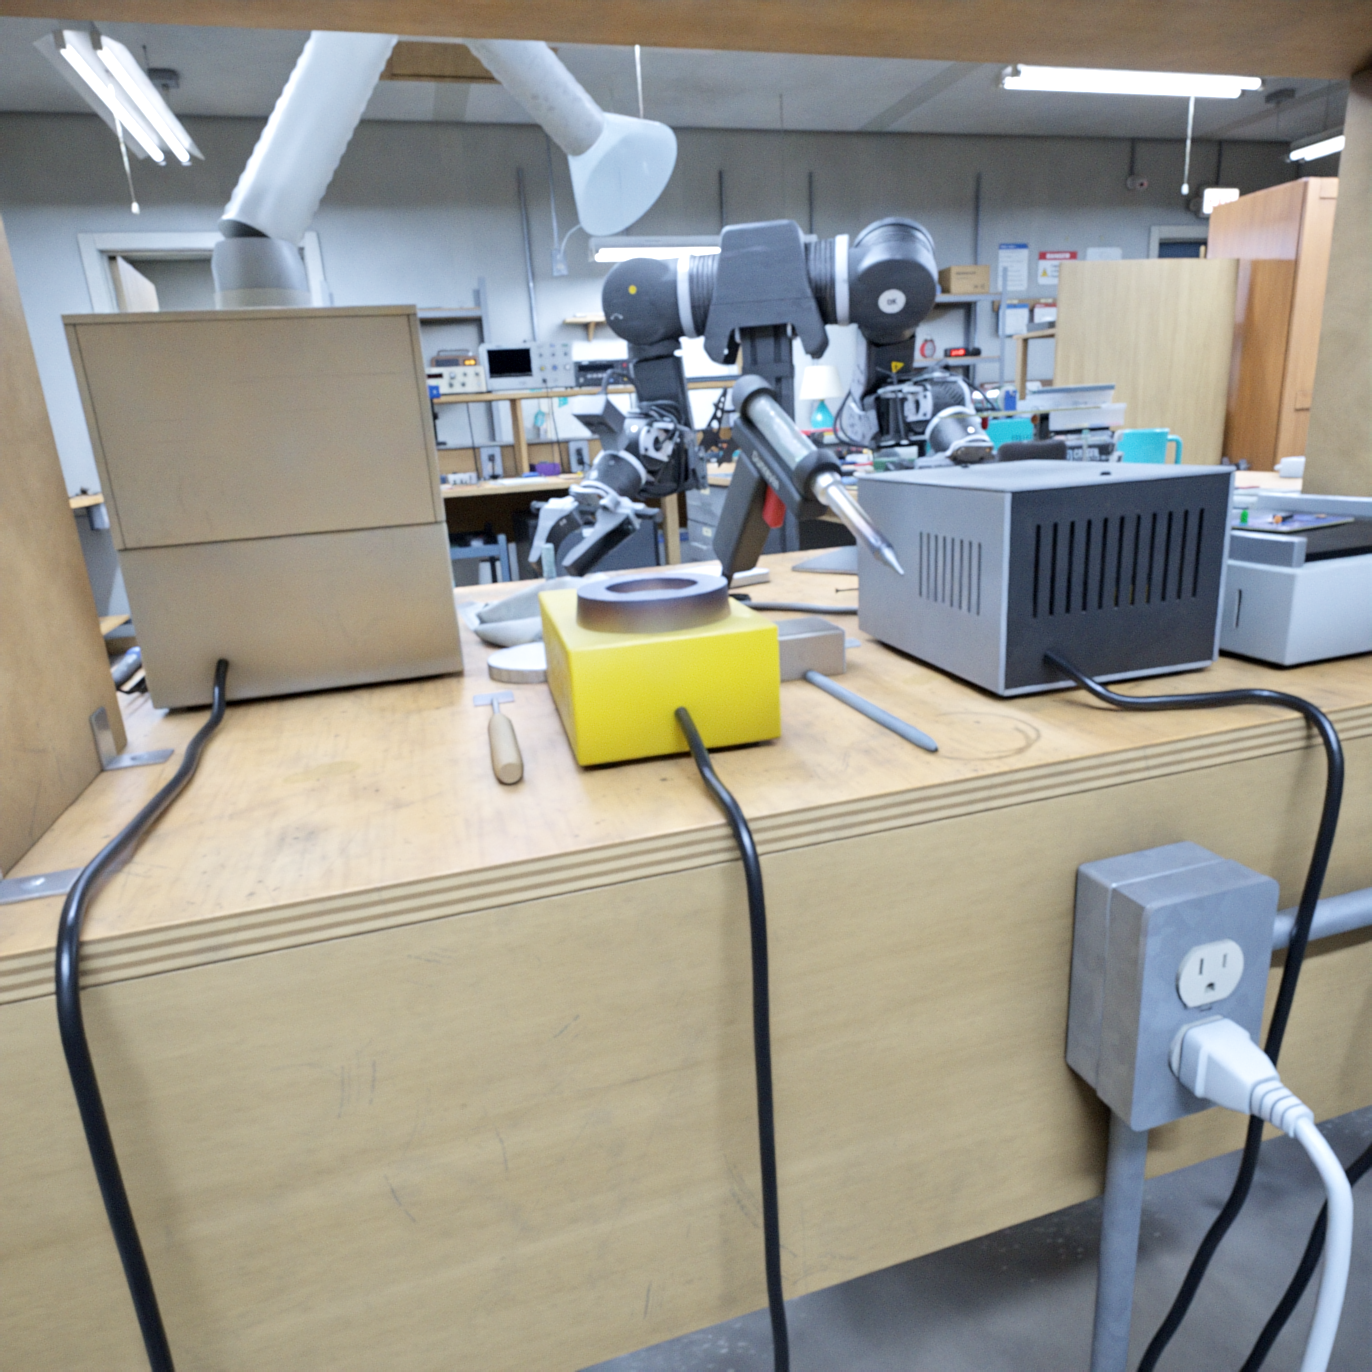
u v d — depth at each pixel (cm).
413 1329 38.6
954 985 42.5
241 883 34.1
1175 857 42.6
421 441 56.5
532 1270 39.6
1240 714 45.0
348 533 56.7
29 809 38.6
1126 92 386.7
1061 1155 47.4
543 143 493.0
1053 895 42.8
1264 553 51.4
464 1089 36.5
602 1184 39.5
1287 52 58.7
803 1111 41.7
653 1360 102.7
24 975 30.6
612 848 35.6
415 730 50.7
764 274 108.1
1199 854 42.8
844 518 51.2
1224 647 54.2
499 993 35.8
